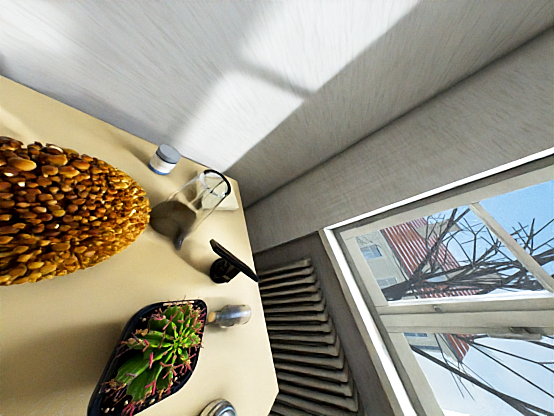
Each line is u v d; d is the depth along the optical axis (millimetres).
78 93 239
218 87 288
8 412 112
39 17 171
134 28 197
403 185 494
